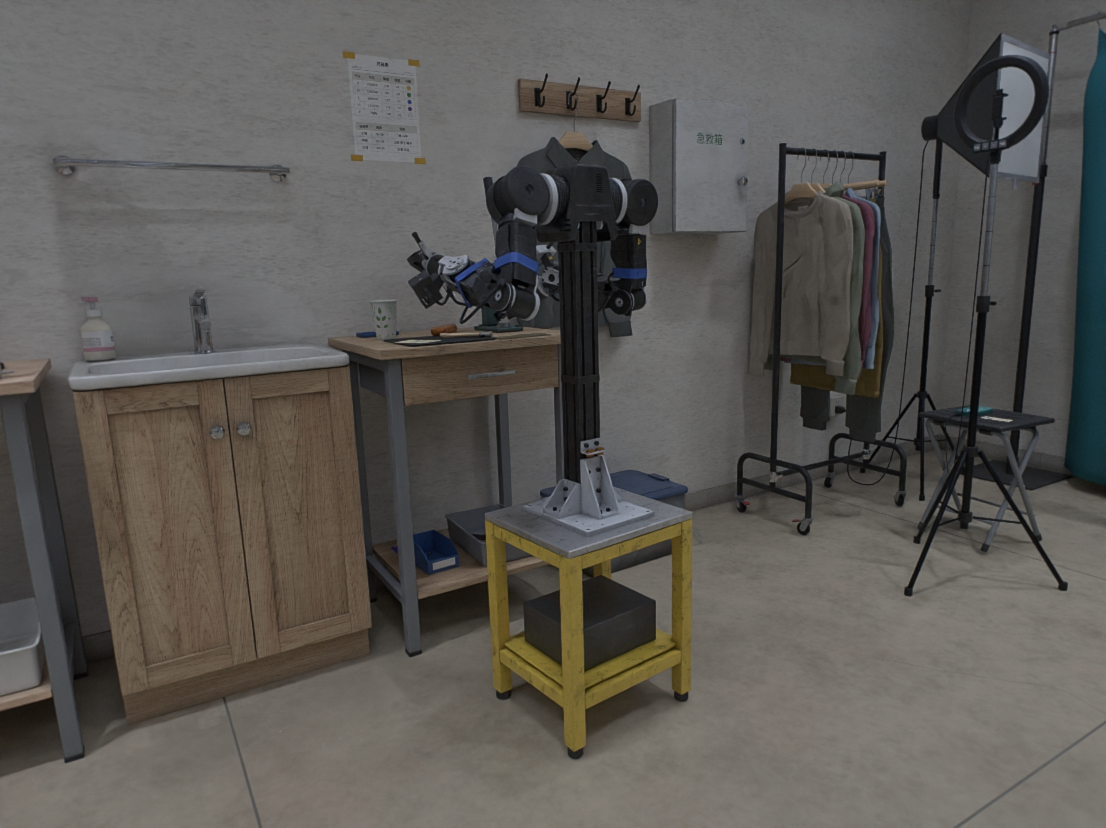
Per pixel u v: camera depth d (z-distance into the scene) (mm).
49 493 1844
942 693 1755
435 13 2239
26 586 1921
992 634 2020
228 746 1642
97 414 1558
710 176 2697
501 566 1718
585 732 1560
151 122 1905
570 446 1656
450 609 2274
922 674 1838
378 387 2057
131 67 1865
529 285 1450
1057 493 3187
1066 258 3350
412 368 1872
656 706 1740
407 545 1941
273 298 2126
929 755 1538
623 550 1555
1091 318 3048
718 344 3052
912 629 2062
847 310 2603
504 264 1413
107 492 1591
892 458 3791
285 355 2028
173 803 1468
